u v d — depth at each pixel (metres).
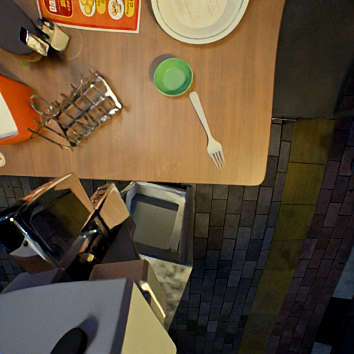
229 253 1.310
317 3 0.481
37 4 0.307
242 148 0.360
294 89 0.551
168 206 0.993
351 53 0.508
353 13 0.484
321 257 1.270
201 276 1.393
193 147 0.368
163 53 0.317
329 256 1.261
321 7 0.483
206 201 1.200
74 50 0.324
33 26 0.285
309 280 1.344
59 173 0.409
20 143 0.395
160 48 0.315
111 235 0.091
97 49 0.321
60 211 0.059
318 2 0.480
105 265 0.062
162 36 0.307
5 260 1.574
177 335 1.683
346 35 0.497
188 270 0.474
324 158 1.048
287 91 0.555
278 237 1.240
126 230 0.093
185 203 0.882
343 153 1.030
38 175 0.416
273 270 1.336
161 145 0.372
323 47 0.508
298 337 1.561
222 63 0.315
